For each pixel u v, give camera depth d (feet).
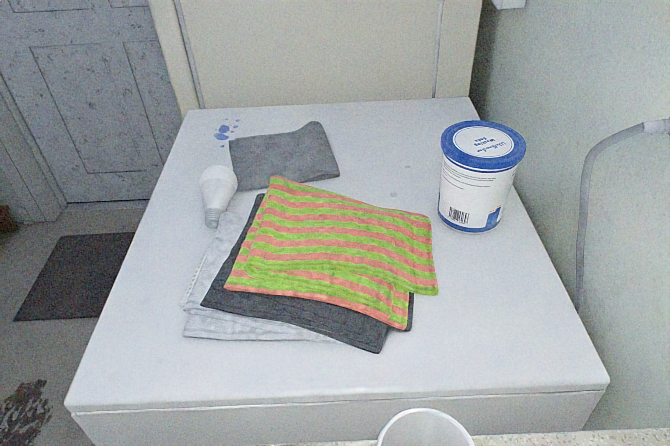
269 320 1.877
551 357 1.772
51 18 5.725
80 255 6.639
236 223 2.256
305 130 2.951
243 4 3.124
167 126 6.697
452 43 3.321
